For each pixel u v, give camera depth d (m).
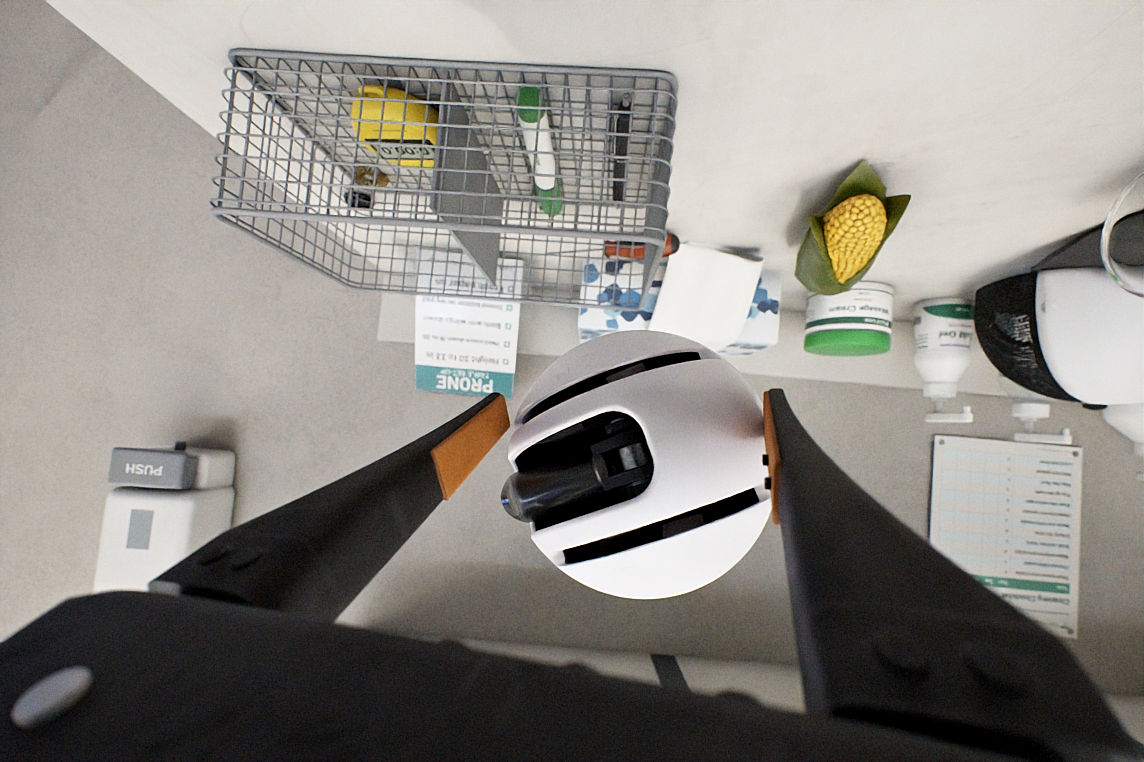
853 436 0.720
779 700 0.603
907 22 0.214
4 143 0.711
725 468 0.109
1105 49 0.220
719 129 0.298
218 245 0.711
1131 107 0.254
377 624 0.691
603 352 0.124
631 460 0.128
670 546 0.109
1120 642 0.714
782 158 0.323
